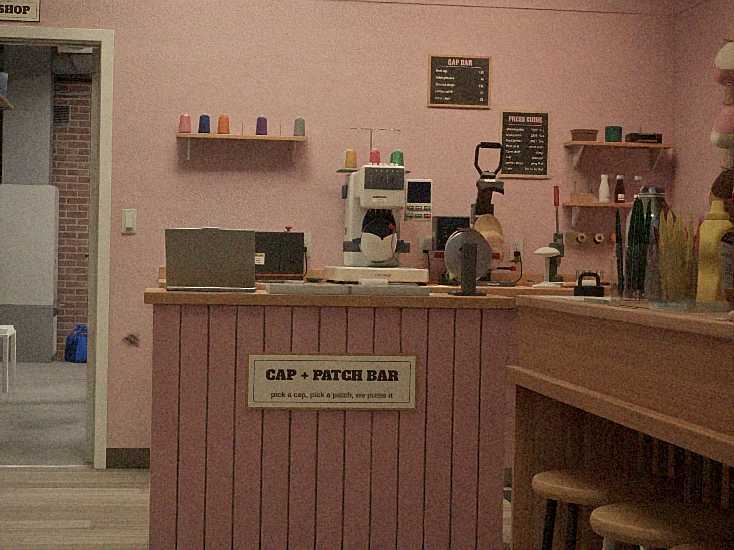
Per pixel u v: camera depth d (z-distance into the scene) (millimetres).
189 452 4909
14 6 6829
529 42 7189
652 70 7281
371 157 6878
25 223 13084
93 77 7044
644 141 7108
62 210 13744
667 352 2295
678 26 7240
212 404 4917
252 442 4939
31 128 13116
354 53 7067
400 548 5017
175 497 4905
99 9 6891
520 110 7179
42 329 13122
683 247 2710
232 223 6997
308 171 7045
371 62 7079
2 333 10419
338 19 7053
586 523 3262
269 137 6914
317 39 7040
